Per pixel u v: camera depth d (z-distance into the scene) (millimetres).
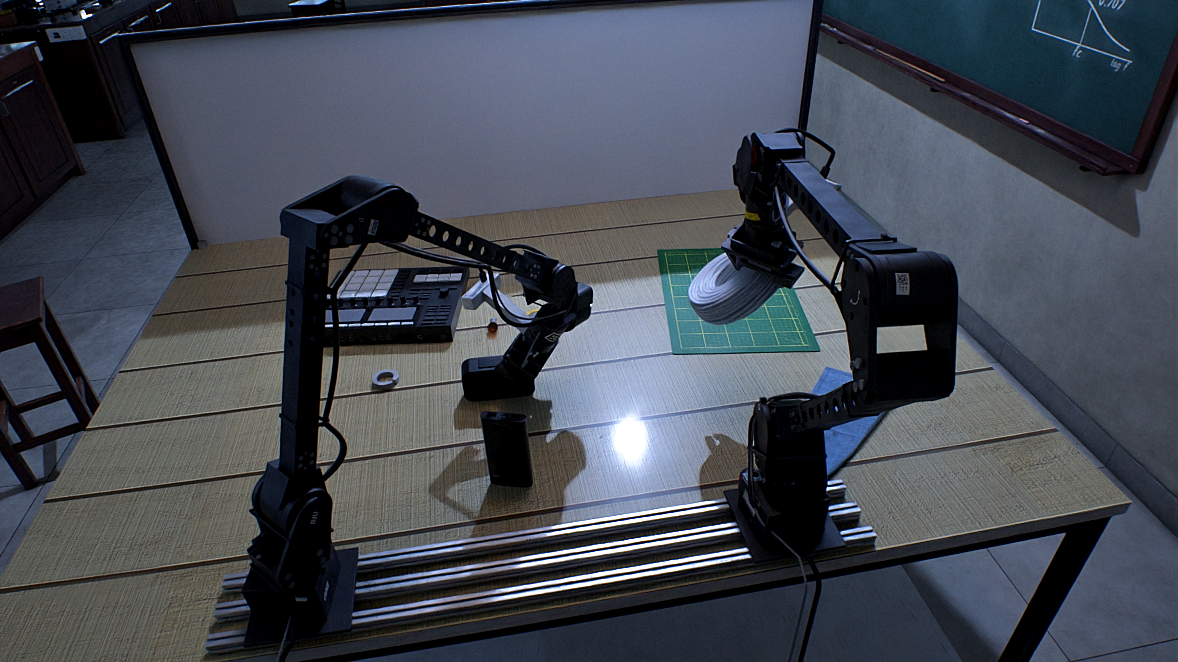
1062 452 1195
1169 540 2098
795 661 1604
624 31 1833
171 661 935
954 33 2848
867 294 632
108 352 3120
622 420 1304
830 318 1552
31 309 2235
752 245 1095
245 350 1528
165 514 1150
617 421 1302
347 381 1427
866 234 727
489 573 1016
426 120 1872
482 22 1763
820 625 1675
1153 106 2001
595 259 1806
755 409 1033
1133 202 2146
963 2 2769
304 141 1847
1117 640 1844
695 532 1063
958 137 2943
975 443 1221
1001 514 1092
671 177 2081
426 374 1437
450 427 1304
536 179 2014
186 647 952
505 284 1719
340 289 1664
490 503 1150
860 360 654
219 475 1220
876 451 1215
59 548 1096
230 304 1688
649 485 1171
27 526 2300
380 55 1764
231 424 1330
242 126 1799
